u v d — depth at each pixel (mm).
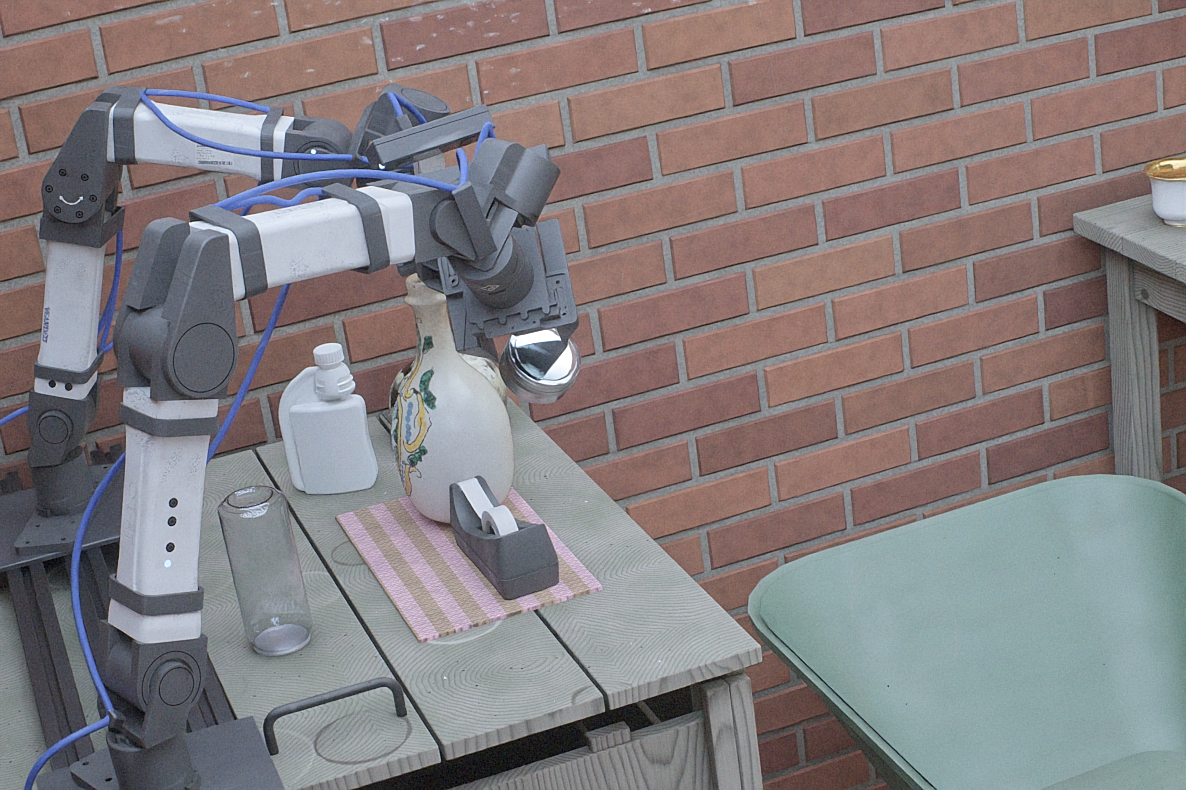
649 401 2744
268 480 2424
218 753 1784
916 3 2697
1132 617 2671
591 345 2688
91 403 2256
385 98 2088
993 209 2839
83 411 2213
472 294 1906
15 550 2221
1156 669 2634
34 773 1659
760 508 2860
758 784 2006
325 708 1927
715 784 1998
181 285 1598
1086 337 2961
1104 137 2866
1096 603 2684
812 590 2635
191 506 1658
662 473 2785
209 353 1615
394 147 1992
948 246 2830
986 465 2974
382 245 1716
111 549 2305
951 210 2819
